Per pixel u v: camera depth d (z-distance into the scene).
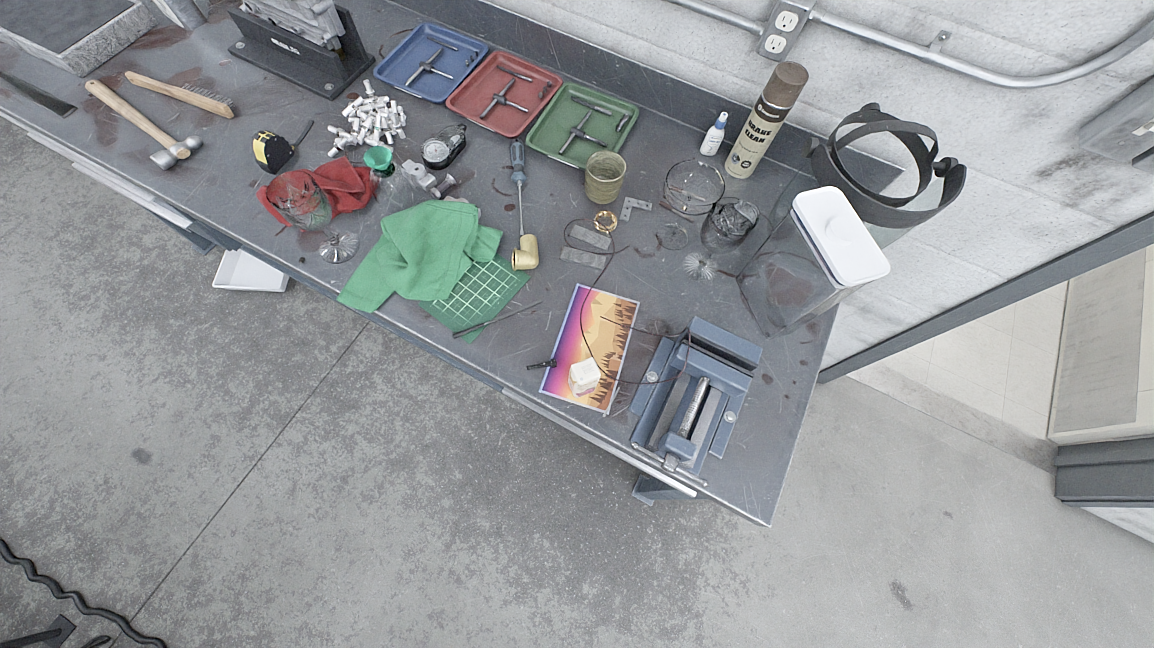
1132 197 0.737
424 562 1.411
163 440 1.519
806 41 0.778
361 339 1.697
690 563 1.446
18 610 1.313
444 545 1.433
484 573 1.407
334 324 1.715
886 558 1.479
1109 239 0.795
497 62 1.065
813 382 0.786
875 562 1.473
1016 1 0.614
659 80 0.959
